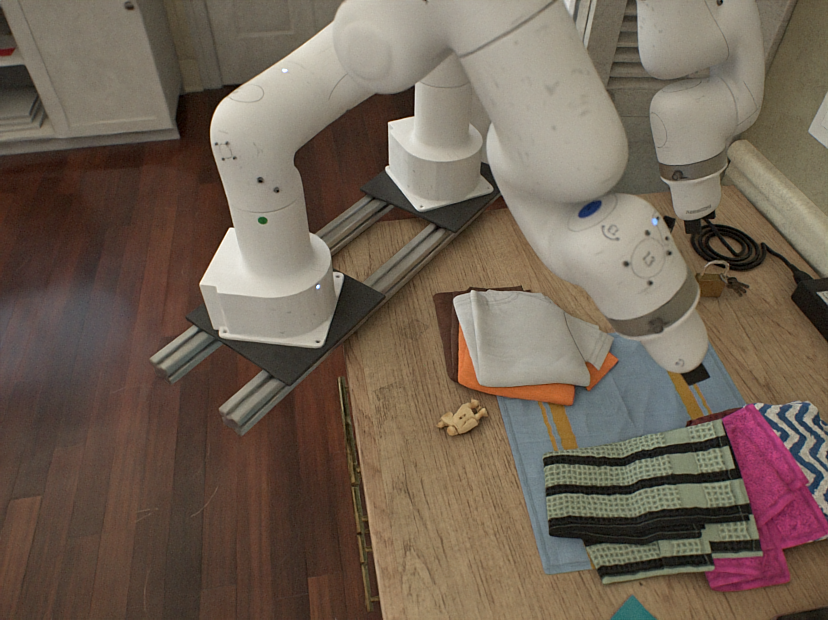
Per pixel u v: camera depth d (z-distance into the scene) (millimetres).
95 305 2089
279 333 729
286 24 3044
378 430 699
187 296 2123
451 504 637
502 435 696
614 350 783
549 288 862
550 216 525
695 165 728
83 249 2290
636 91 1094
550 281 872
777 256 898
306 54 629
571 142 419
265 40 3072
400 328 807
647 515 607
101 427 1753
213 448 1710
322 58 623
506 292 813
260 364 716
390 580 583
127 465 1670
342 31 445
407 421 707
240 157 581
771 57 957
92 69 2500
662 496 613
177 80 2960
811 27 880
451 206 931
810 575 588
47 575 1462
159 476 1648
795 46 914
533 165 440
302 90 608
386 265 846
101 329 2013
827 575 588
